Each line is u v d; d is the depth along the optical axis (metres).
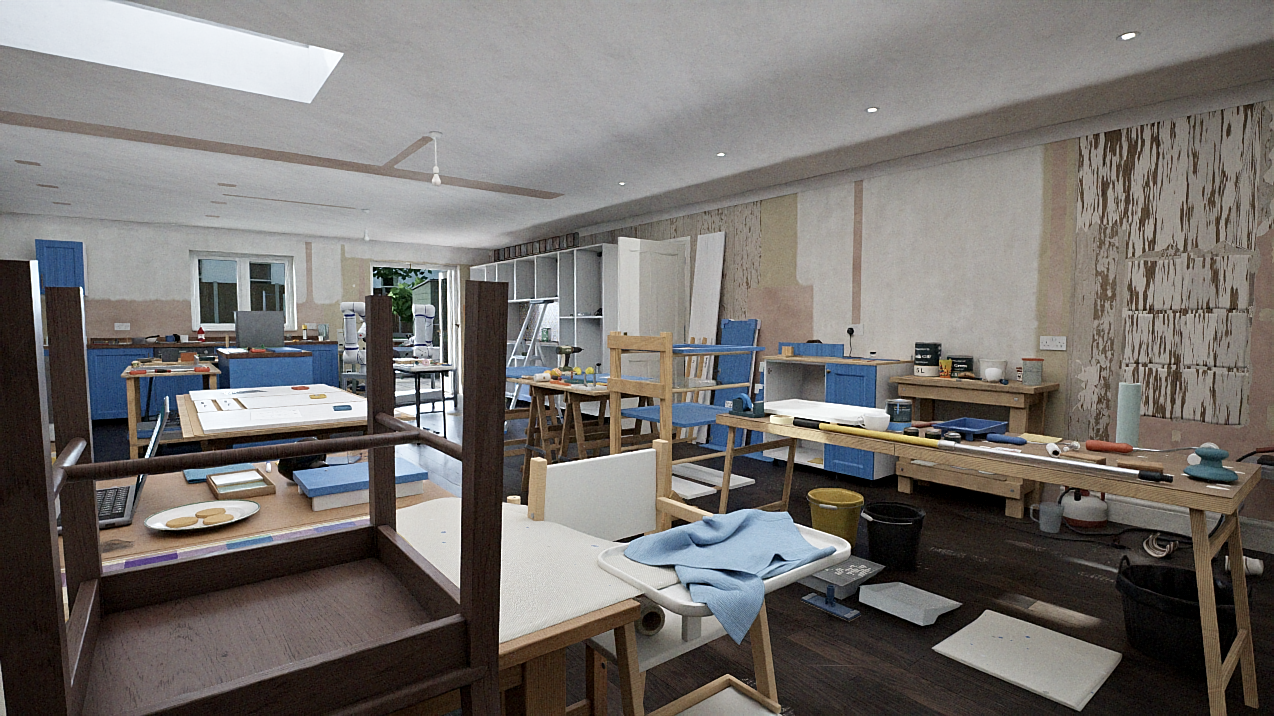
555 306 8.540
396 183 5.332
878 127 3.780
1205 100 3.162
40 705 0.454
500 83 3.106
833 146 4.194
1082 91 3.151
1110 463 1.838
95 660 0.685
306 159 4.536
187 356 5.681
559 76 3.019
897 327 4.611
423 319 8.334
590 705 1.642
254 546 0.905
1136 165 3.432
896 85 3.109
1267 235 3.021
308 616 0.799
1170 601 2.004
